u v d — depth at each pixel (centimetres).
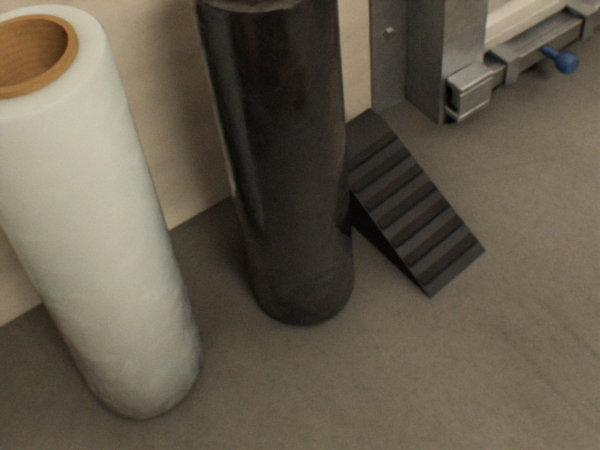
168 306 68.4
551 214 89.1
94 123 52.2
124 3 73.4
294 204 67.8
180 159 89.0
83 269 58.8
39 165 51.1
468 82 96.5
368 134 90.8
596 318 78.3
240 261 89.4
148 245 62.6
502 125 101.4
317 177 66.6
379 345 78.9
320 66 59.3
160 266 65.5
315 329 81.2
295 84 58.8
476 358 76.5
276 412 74.7
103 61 52.2
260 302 82.7
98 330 64.4
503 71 101.0
